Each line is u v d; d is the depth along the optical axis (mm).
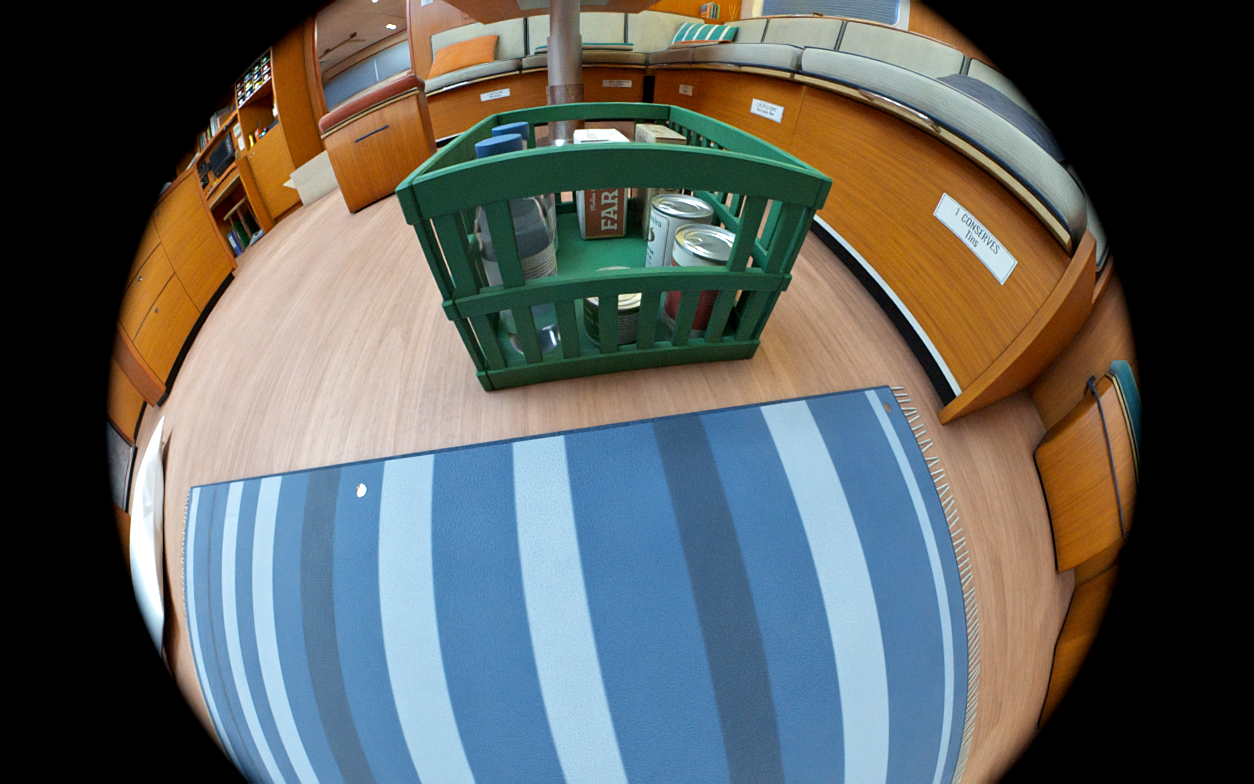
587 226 421
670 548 240
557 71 600
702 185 164
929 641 177
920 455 287
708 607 217
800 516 254
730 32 736
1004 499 256
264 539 196
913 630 188
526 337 262
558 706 174
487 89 860
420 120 525
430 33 555
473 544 233
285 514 218
